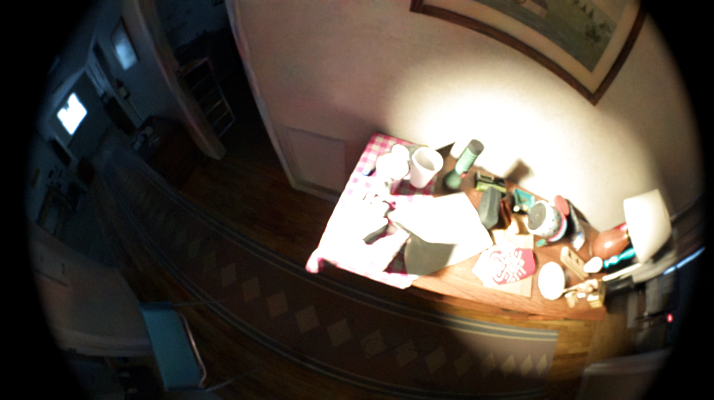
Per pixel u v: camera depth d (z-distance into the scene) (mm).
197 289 1097
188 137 1393
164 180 1520
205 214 1384
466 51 400
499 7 249
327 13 417
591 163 430
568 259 520
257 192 1512
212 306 1061
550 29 219
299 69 626
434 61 465
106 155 1728
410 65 504
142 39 456
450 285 508
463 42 382
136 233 1205
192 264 1179
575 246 553
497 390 840
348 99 693
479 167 735
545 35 240
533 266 515
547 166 564
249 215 1415
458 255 549
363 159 690
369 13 395
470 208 621
